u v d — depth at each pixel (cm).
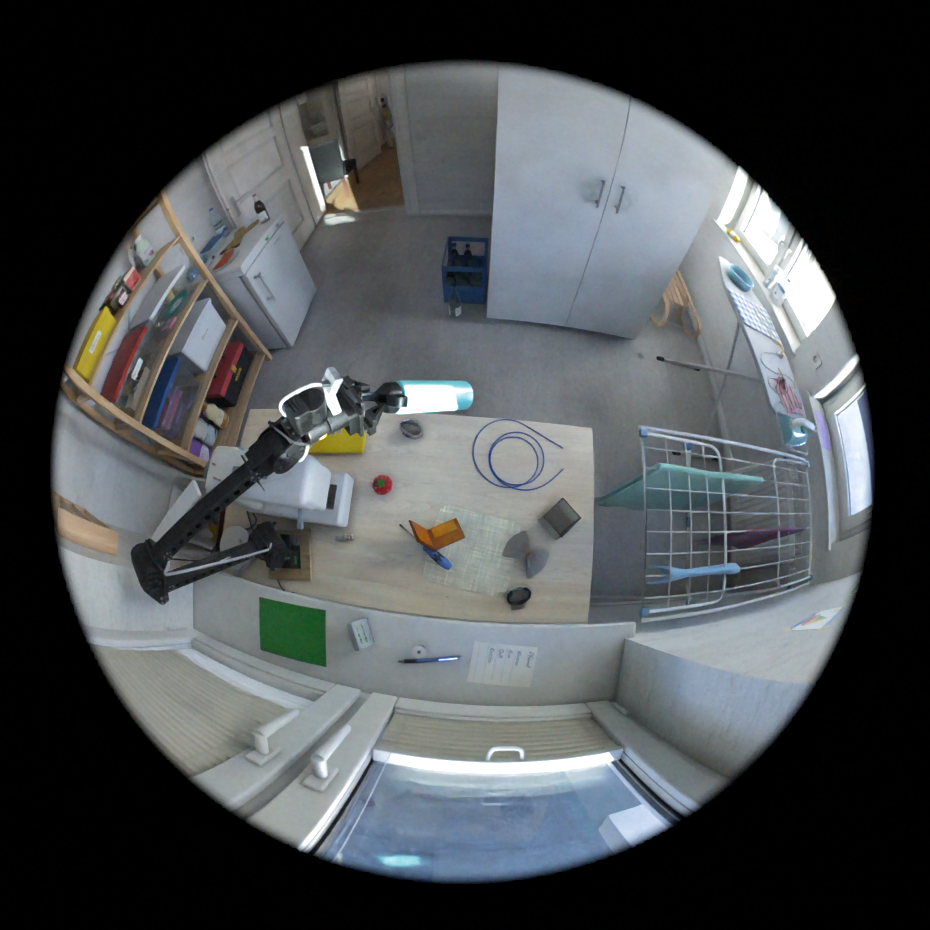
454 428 104.1
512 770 37.2
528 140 78.3
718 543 106.4
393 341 202.2
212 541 161.7
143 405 95.2
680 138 44.7
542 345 199.9
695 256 180.9
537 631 71.1
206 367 143.1
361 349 201.2
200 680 42.3
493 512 97.0
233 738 26.8
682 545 164.5
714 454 179.3
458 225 238.9
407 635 71.3
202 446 163.7
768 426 132.2
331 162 210.2
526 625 71.9
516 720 55.2
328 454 102.5
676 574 73.6
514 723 54.7
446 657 69.1
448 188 213.9
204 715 29.7
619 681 65.8
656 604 141.8
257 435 105.0
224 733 27.9
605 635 70.1
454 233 235.0
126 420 83.3
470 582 91.5
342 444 101.6
